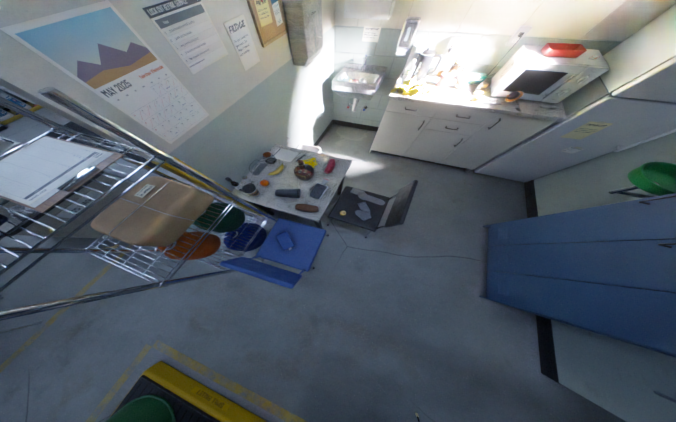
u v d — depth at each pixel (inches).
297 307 54.91
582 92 46.45
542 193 65.82
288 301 55.87
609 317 29.52
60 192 14.56
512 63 47.95
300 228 50.59
